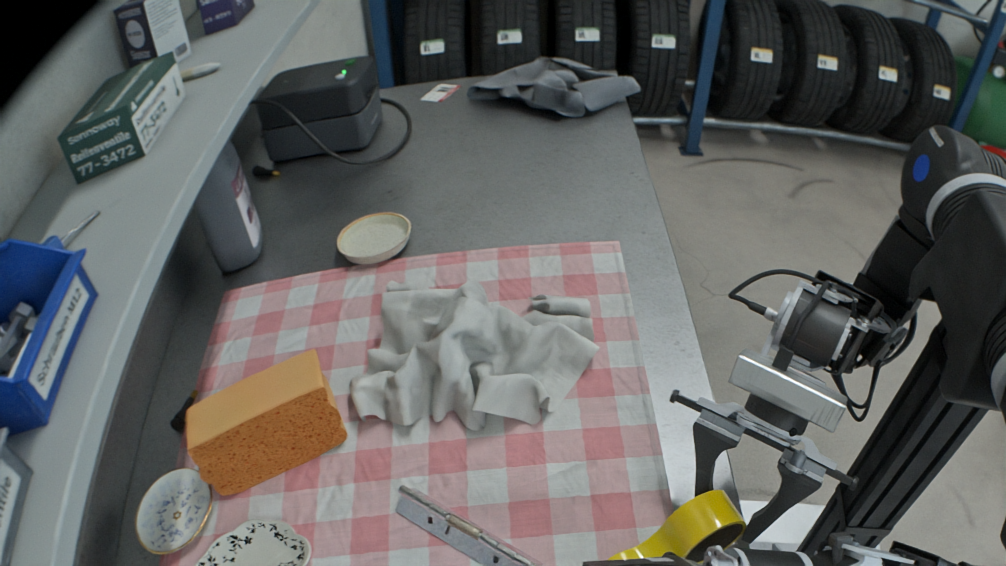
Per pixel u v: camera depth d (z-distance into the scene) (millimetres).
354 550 629
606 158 909
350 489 655
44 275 286
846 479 586
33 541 253
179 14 433
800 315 487
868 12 1885
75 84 398
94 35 391
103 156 371
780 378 504
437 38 1712
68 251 280
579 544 647
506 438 689
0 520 237
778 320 546
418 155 899
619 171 896
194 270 782
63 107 393
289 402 579
